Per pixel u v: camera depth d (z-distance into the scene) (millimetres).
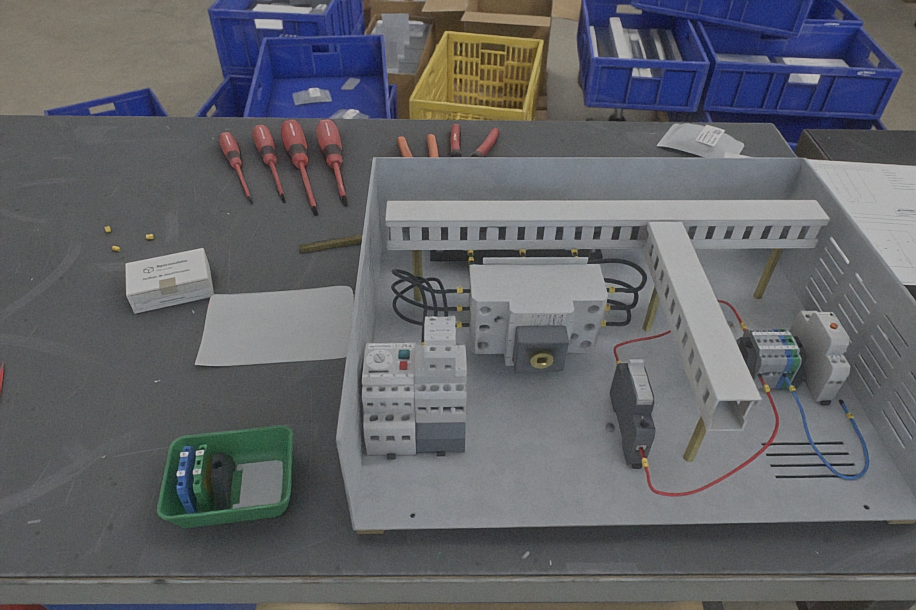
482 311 643
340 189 958
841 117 2150
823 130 1128
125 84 3082
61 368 715
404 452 615
